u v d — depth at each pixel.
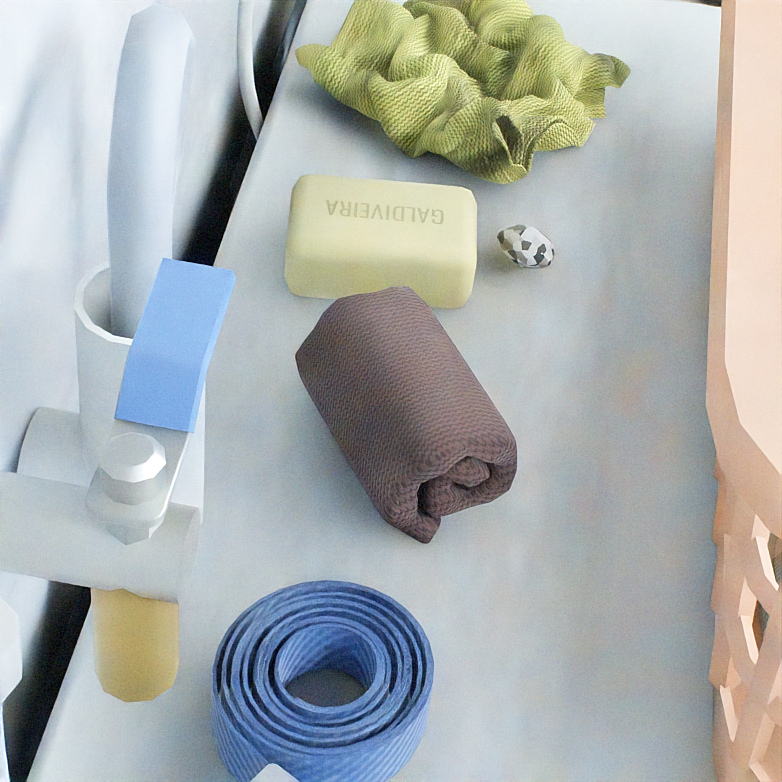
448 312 0.797
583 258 0.827
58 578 0.445
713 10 0.961
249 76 0.876
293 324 0.785
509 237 0.803
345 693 0.663
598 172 0.868
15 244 0.576
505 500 0.729
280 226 0.825
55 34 0.578
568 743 0.657
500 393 0.768
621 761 0.653
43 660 0.723
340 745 0.620
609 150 0.879
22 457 0.620
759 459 0.459
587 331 0.796
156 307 0.452
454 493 0.696
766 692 0.555
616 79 0.891
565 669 0.678
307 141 0.866
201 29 0.801
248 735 0.618
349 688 0.664
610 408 0.767
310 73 0.900
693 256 0.834
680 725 0.666
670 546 0.720
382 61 0.880
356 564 0.702
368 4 0.889
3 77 0.533
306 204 0.785
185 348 0.444
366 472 0.693
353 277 0.779
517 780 0.645
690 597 0.704
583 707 0.667
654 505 0.734
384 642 0.650
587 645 0.686
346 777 0.622
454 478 0.688
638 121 0.895
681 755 0.657
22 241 0.583
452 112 0.848
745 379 0.473
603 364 0.784
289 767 0.617
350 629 0.647
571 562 0.711
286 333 0.781
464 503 0.703
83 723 0.646
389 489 0.682
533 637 0.686
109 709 0.651
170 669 0.475
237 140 0.943
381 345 0.705
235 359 0.768
